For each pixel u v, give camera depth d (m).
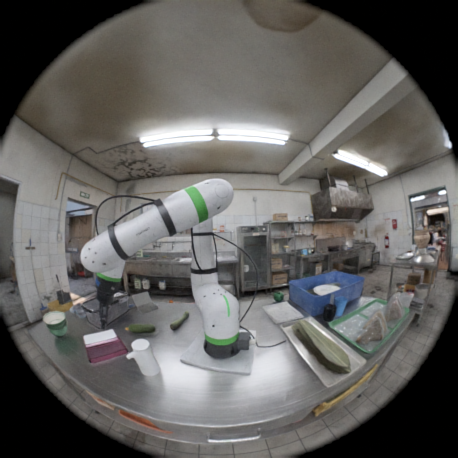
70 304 1.095
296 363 0.305
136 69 0.597
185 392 0.213
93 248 0.269
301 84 0.875
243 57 0.657
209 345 0.399
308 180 3.537
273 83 0.950
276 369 0.300
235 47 0.542
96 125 1.122
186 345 0.453
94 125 1.103
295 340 0.435
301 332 0.442
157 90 0.963
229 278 3.213
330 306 0.519
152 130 1.631
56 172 1.145
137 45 0.317
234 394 0.215
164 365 0.318
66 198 1.497
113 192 3.029
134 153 2.106
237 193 3.370
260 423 0.101
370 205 2.815
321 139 1.653
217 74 0.874
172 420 0.097
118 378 0.187
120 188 3.192
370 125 1.036
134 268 2.476
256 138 2.011
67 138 1.012
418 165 1.018
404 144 0.874
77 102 0.580
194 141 2.068
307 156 2.125
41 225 0.938
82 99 0.592
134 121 1.348
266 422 0.101
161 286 2.664
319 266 2.920
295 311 0.674
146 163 2.552
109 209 2.904
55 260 1.200
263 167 3.087
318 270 2.908
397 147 1.083
